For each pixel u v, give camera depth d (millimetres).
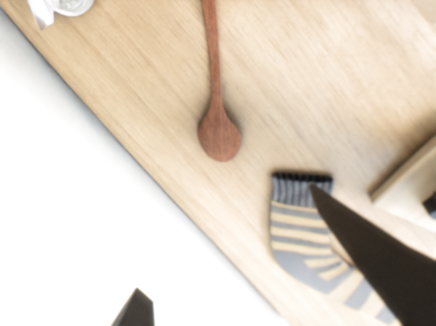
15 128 275
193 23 229
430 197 195
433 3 118
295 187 241
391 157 204
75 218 265
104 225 280
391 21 170
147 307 112
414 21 165
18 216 234
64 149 298
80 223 266
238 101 241
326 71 200
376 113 196
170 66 254
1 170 246
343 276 261
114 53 273
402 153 200
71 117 324
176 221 341
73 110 331
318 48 196
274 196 257
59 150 293
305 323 327
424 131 188
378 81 187
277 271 308
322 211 71
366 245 54
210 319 297
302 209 247
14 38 329
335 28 186
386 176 212
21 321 196
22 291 206
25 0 291
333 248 262
